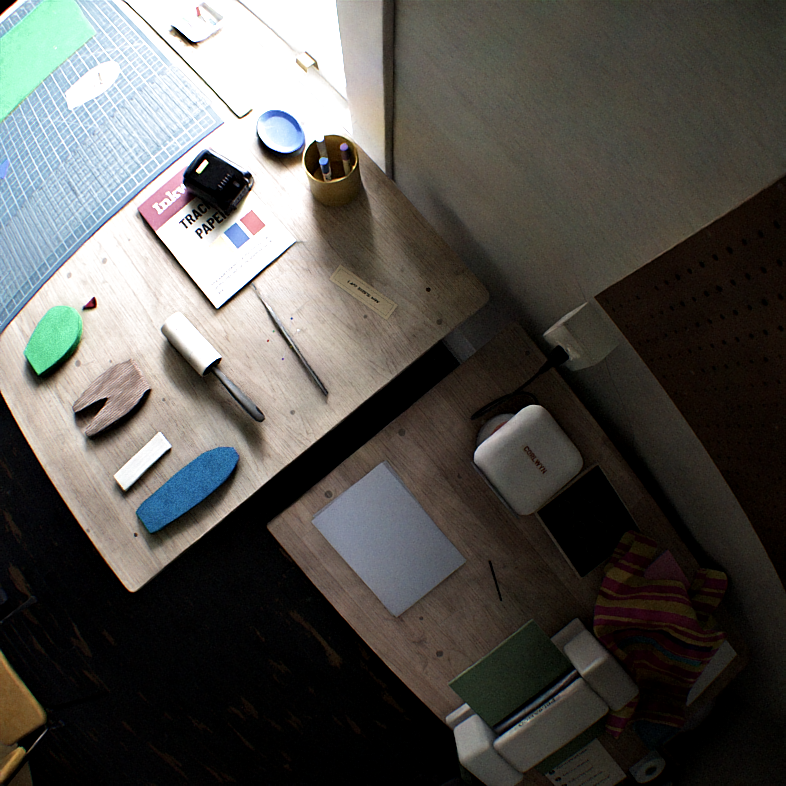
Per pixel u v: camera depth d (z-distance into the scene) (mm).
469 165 811
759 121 299
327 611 1841
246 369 980
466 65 599
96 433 959
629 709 849
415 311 986
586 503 1003
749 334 462
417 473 1021
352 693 1826
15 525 1848
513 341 1034
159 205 987
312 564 1012
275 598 1843
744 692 1422
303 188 997
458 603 1009
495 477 757
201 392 977
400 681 1829
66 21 1019
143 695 1817
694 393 637
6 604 1829
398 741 1815
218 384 978
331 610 1842
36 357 959
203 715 1816
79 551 1846
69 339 961
